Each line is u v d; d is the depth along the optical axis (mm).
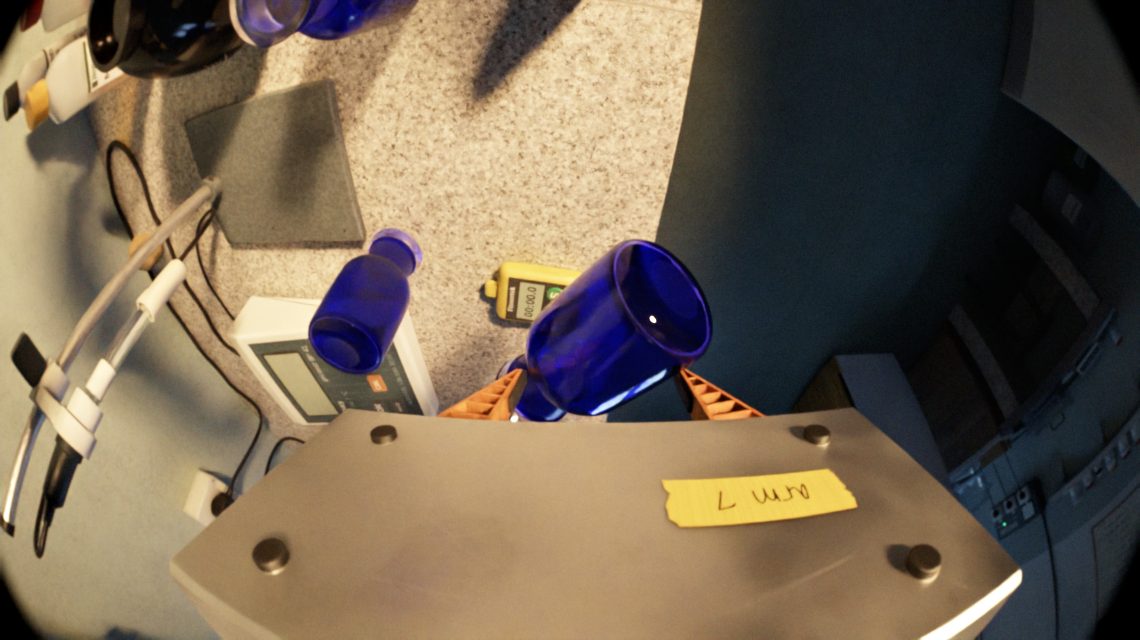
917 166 940
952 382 1367
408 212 268
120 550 179
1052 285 815
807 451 61
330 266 306
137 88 146
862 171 1006
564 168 243
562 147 233
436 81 200
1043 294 890
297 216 252
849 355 1690
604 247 288
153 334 320
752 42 788
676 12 166
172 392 354
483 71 197
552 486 60
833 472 54
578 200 260
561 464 66
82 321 99
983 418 1092
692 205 1178
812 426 67
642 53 187
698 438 71
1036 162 696
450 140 229
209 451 423
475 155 237
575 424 80
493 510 54
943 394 1426
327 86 184
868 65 747
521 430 78
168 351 350
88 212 180
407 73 195
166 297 132
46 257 119
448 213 269
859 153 963
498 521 51
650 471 62
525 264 294
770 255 1296
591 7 168
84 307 190
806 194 1104
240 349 293
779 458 61
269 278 316
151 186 223
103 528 162
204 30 95
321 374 338
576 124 221
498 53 189
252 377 457
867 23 652
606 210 265
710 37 797
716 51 824
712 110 949
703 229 1240
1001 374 1017
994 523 980
